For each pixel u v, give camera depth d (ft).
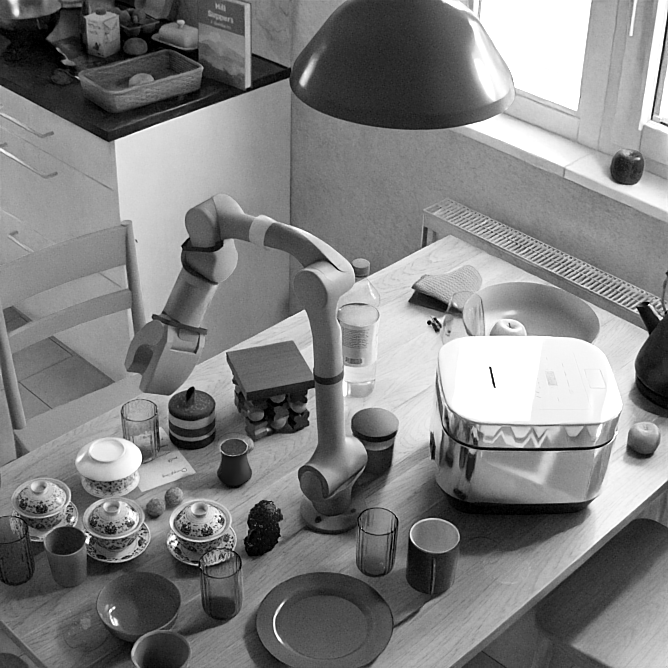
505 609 6.111
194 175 10.432
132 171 9.891
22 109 10.539
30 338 8.548
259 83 10.520
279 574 6.286
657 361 7.401
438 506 6.756
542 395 6.436
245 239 6.044
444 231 9.571
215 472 6.948
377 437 6.765
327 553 6.426
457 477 6.488
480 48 5.531
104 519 6.205
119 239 8.693
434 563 5.990
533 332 8.182
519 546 6.499
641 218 8.628
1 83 10.505
